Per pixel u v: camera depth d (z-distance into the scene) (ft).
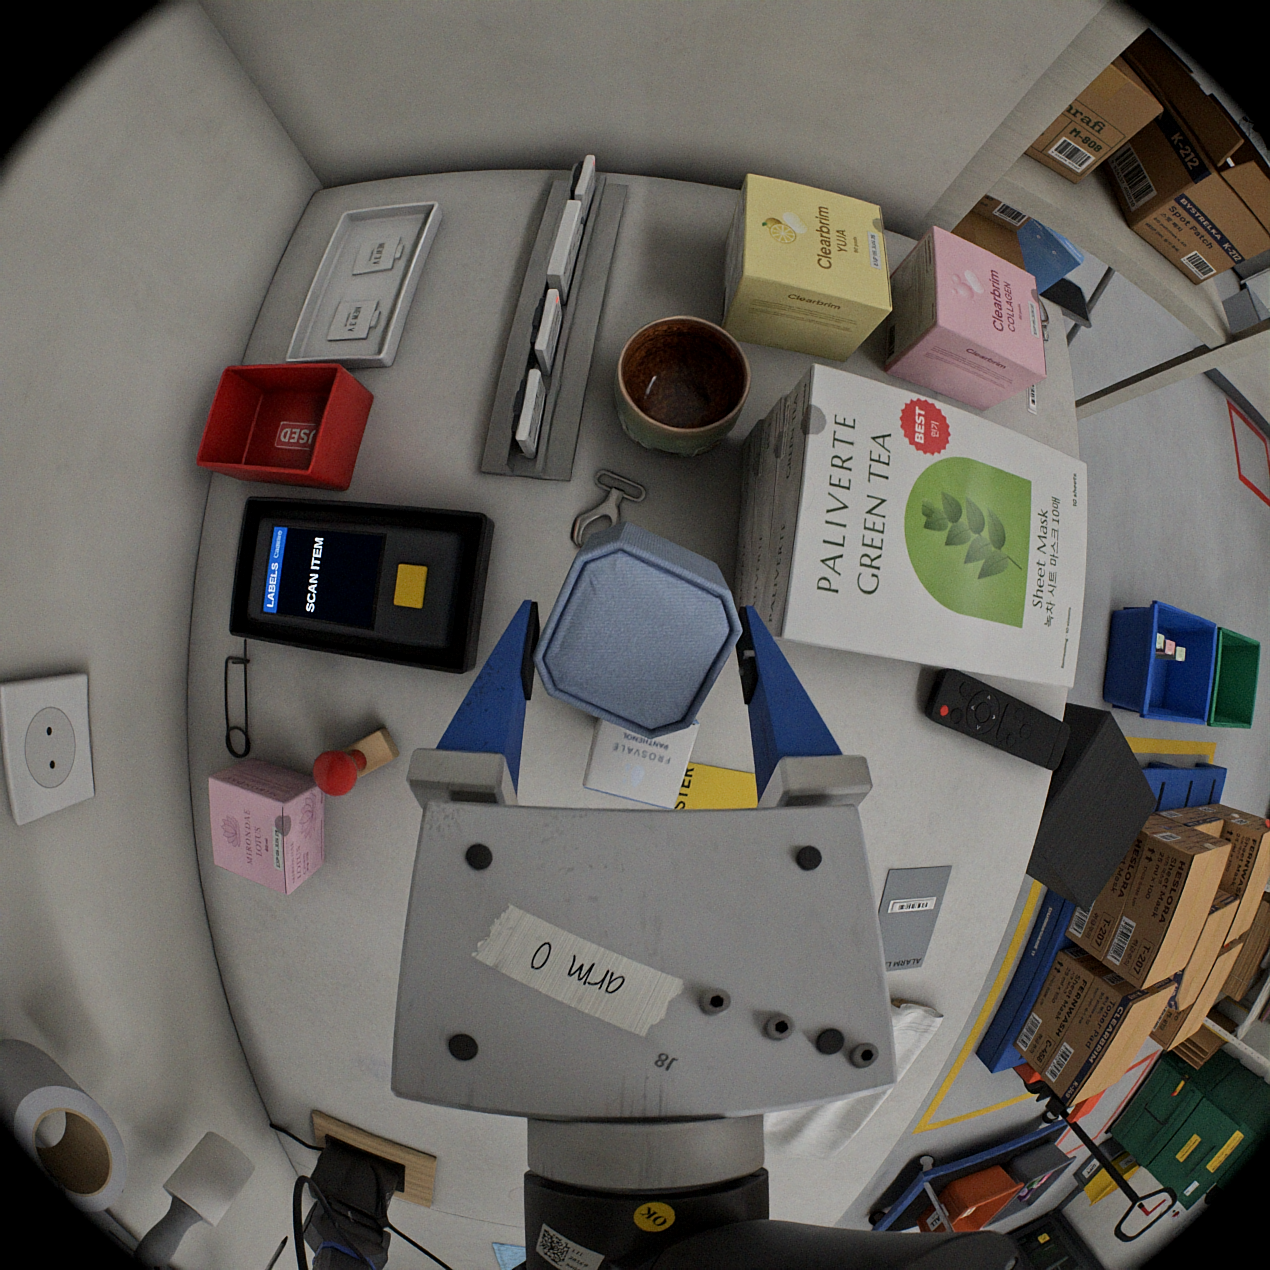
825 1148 1.220
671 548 0.679
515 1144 1.291
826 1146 1.222
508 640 0.606
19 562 0.557
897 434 0.790
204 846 1.217
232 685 1.206
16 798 0.522
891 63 0.624
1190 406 4.353
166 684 1.112
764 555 0.976
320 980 1.245
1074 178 0.910
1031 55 0.401
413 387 1.197
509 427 1.114
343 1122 1.269
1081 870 3.115
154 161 0.488
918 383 1.231
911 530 0.796
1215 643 3.709
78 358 0.580
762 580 0.973
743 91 0.846
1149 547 4.370
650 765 0.827
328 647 1.151
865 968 0.357
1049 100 0.552
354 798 1.230
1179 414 4.345
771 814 0.445
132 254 0.600
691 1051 0.318
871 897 0.396
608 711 0.653
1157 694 4.425
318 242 1.160
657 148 1.114
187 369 0.961
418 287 1.184
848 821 0.441
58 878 0.634
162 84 0.319
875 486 0.792
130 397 0.790
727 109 0.922
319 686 1.216
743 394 1.010
